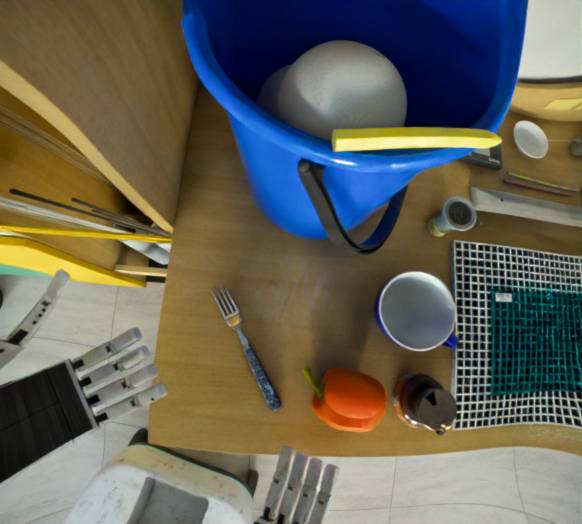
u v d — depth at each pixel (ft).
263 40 1.076
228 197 1.501
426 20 0.955
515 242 1.618
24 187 1.751
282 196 1.064
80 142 0.720
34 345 3.906
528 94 1.633
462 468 4.193
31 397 0.840
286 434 1.336
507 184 1.680
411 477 4.110
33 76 0.557
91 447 3.756
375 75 0.634
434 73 1.059
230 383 1.351
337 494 3.981
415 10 0.957
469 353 1.455
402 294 1.446
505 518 4.129
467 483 4.157
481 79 0.828
